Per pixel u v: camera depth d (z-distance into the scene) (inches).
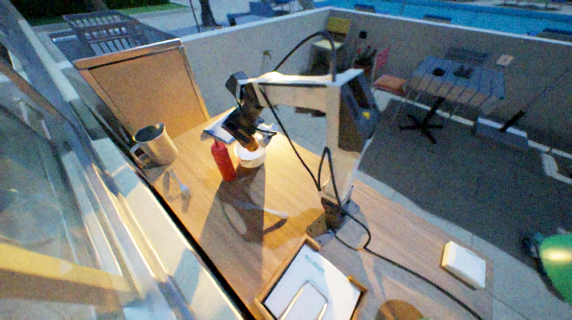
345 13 122.78
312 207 24.43
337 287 17.04
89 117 34.09
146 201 22.46
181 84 33.96
